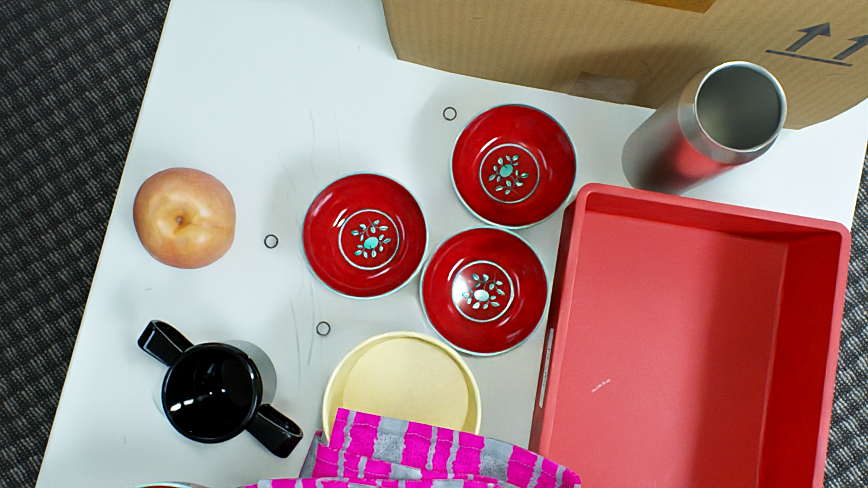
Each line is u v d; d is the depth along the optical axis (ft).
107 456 1.938
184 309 1.971
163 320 1.969
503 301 1.933
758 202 1.984
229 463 1.934
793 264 1.913
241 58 2.031
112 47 4.540
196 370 1.950
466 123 1.860
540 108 2.012
